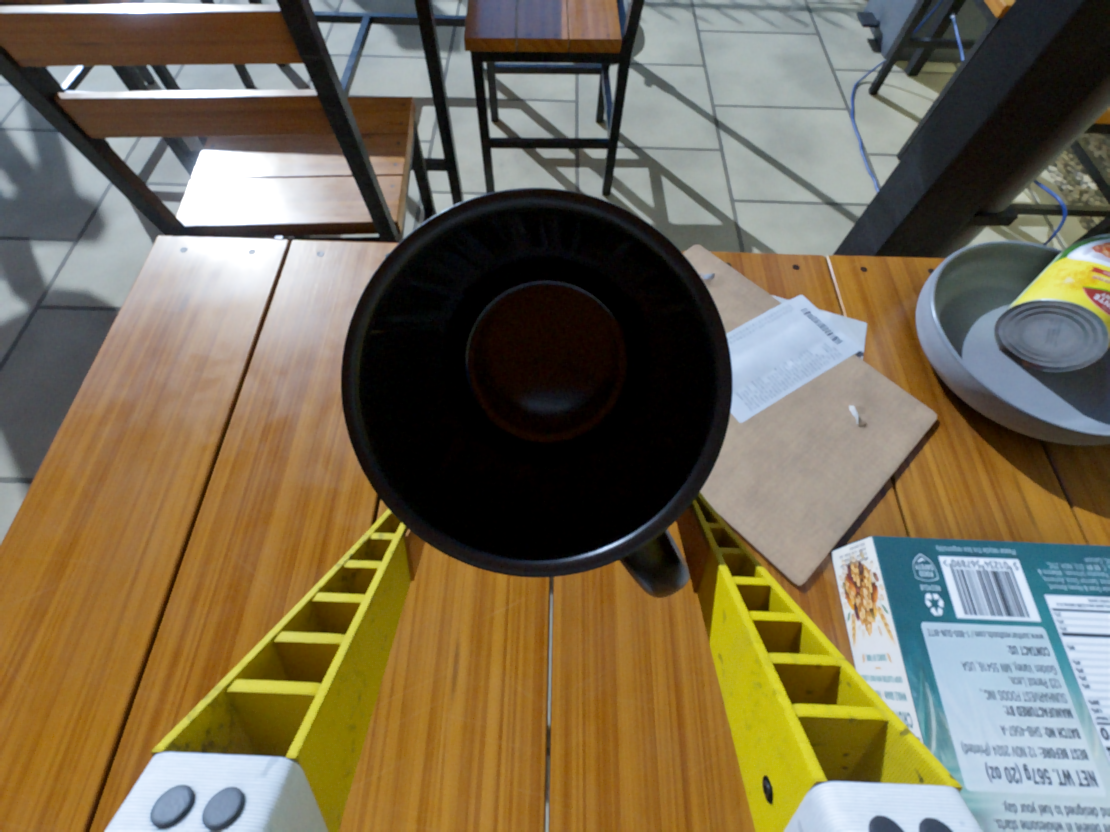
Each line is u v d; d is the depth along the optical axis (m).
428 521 0.107
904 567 0.330
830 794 0.065
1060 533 0.398
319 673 0.088
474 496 0.133
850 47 2.000
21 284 1.404
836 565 0.380
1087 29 0.591
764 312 0.487
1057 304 0.408
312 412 0.436
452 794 0.317
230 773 0.064
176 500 0.399
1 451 1.180
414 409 0.136
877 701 0.077
